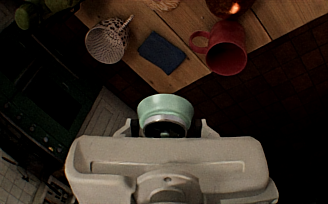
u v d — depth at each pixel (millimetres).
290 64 1570
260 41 508
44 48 1483
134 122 272
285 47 1483
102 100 1892
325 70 1540
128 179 178
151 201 195
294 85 1694
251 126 2103
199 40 533
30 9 293
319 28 1325
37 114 1331
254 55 1575
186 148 226
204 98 1944
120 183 169
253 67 1648
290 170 2587
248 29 492
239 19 479
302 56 1503
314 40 1395
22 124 1213
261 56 1570
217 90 1859
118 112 1984
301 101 1794
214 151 225
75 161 188
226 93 1867
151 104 255
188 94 1940
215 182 189
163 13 496
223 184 188
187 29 517
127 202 180
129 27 533
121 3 489
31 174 1191
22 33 1389
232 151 226
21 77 1254
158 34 532
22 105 1253
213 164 213
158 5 463
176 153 219
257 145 235
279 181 2820
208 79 1795
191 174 189
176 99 258
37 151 1306
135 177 187
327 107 1789
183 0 468
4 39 1240
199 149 226
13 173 1434
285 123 2008
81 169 183
